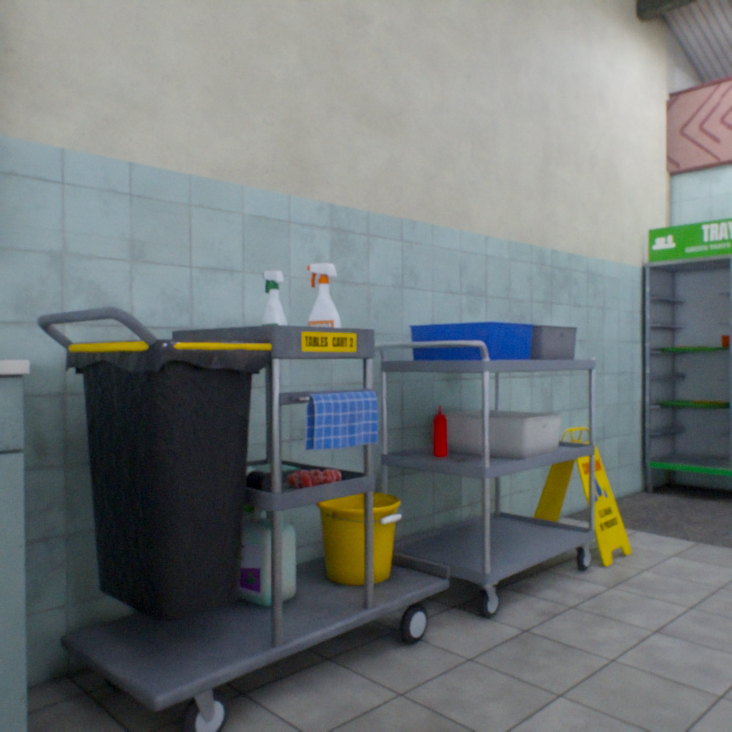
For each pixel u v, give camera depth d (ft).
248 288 7.647
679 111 15.492
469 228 10.462
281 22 7.946
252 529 6.503
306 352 5.687
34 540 6.076
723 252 13.491
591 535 9.221
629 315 14.299
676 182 15.623
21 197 5.984
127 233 6.660
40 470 6.108
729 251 13.410
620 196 13.980
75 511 6.326
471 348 8.004
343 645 6.912
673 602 8.082
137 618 6.128
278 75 7.920
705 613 7.731
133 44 6.692
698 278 15.102
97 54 6.444
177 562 5.021
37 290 6.081
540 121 11.849
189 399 5.014
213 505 5.220
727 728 5.336
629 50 14.228
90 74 6.399
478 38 10.594
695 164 15.251
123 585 5.379
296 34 8.101
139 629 5.878
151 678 4.974
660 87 15.316
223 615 6.190
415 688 6.005
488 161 10.795
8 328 5.917
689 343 15.259
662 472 15.513
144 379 4.950
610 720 5.462
